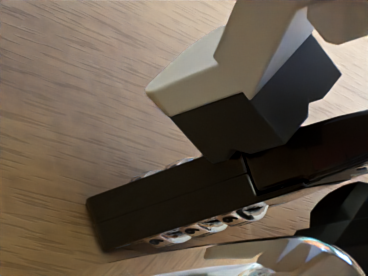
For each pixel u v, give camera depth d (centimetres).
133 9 17.8
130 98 16.6
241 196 12.7
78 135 15.1
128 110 16.4
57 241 13.7
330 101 23.1
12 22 14.8
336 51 24.7
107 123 15.8
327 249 7.3
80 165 14.8
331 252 7.3
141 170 16.0
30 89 14.6
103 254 14.4
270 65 10.6
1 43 14.4
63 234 13.9
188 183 13.2
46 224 13.7
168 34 18.4
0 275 12.6
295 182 12.3
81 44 16.0
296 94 11.8
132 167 15.8
